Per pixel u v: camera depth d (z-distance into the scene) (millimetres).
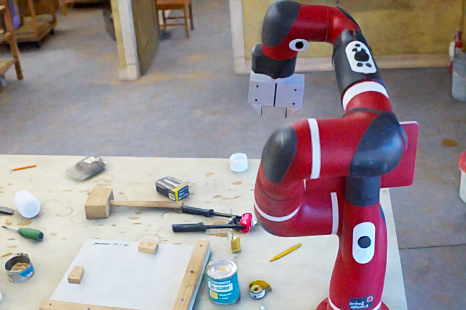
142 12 5715
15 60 5716
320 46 5449
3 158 2362
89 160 2211
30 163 2307
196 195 2018
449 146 4011
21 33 6911
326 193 1291
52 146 4375
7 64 5614
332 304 1360
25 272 1616
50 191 2093
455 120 4392
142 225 1867
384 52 5469
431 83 5119
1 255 1731
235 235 1792
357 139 924
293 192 1066
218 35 6856
